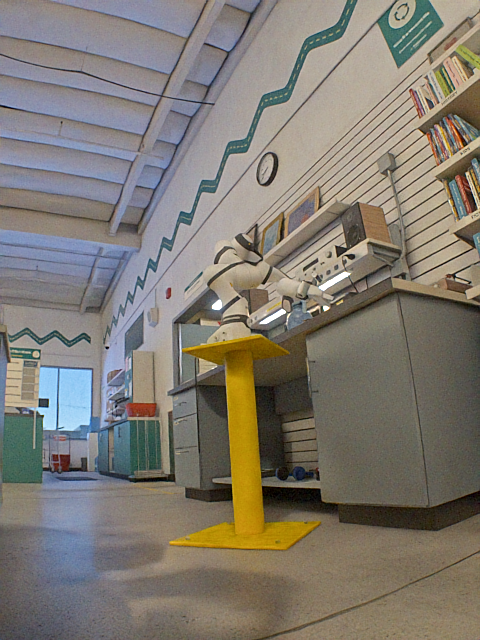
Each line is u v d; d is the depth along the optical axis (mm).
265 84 3973
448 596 649
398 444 1309
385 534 1268
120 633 617
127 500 2981
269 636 599
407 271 2128
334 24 2969
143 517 2092
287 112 3540
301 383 2903
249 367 1677
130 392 6187
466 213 1522
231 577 966
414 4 2191
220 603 776
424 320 1433
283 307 2140
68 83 4794
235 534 1482
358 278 2518
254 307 3267
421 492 1194
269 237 3511
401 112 2295
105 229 7800
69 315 11110
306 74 3302
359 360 1525
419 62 2159
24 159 5881
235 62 4647
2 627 588
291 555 1148
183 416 3096
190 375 5571
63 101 5051
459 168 1598
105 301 10814
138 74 4846
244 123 4332
